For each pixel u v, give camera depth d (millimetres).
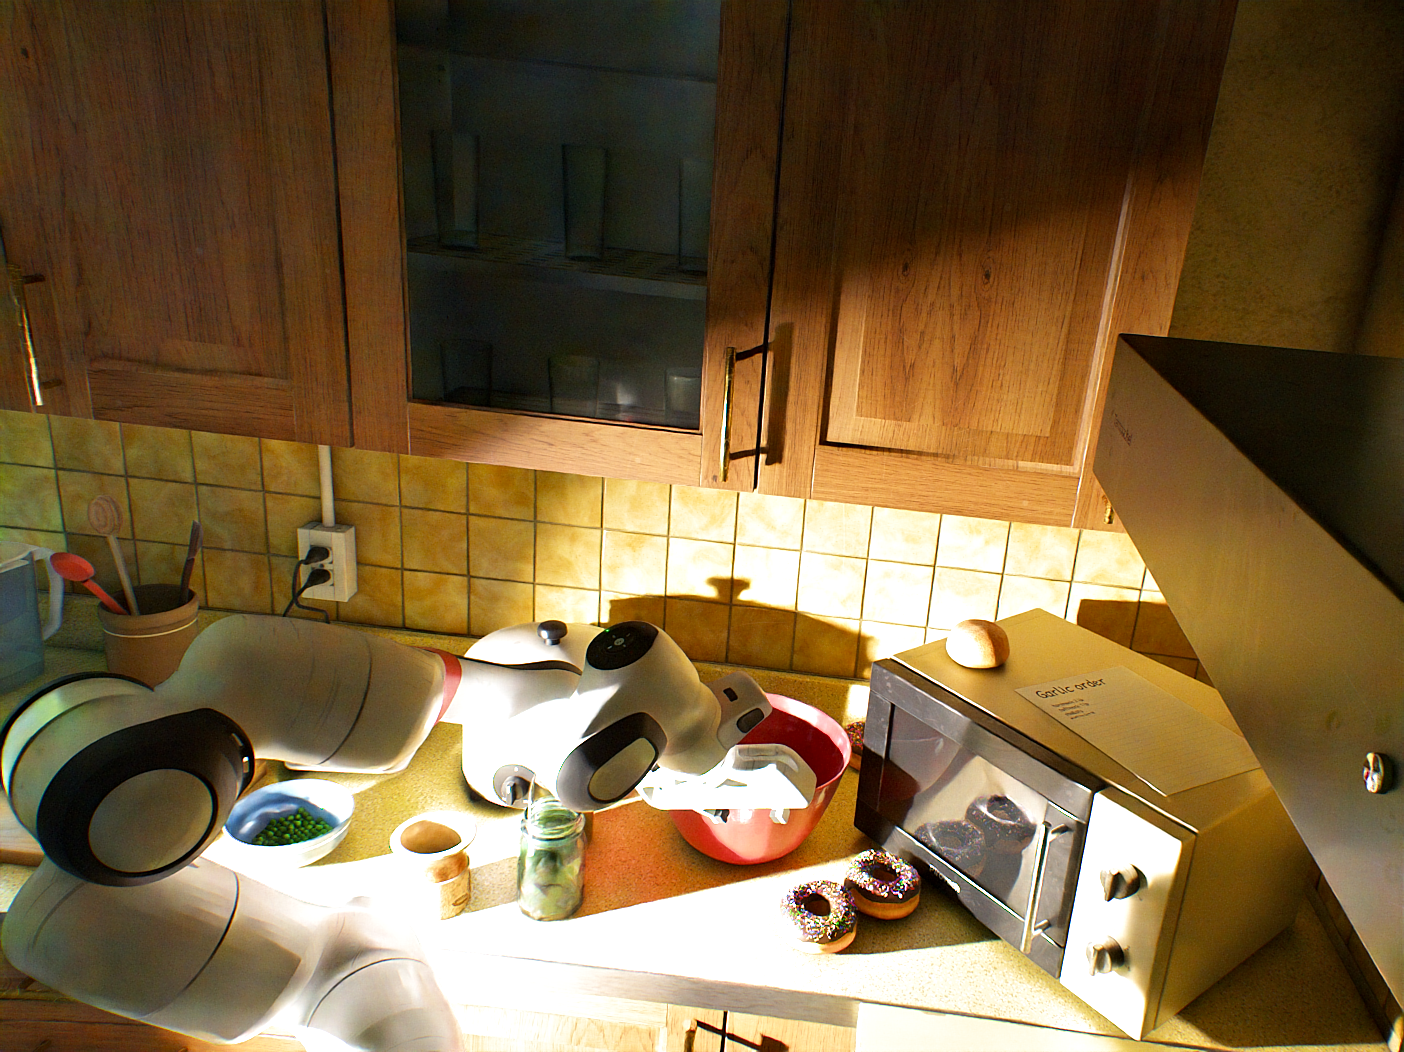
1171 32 1227
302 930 900
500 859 1506
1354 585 456
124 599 1826
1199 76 1239
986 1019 1318
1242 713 564
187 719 780
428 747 1742
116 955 798
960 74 1256
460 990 1411
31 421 1831
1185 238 1295
